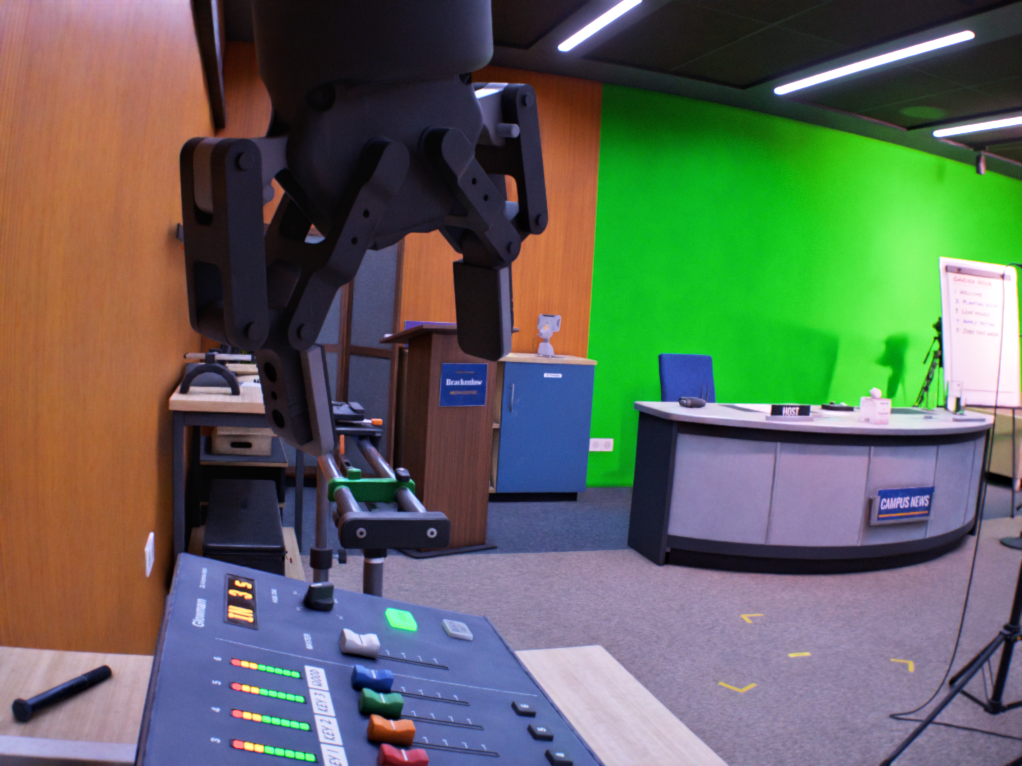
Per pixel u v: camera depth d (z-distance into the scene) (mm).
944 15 3474
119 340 1721
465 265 326
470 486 4171
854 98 5271
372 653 557
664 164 5774
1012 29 3379
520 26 4598
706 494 3986
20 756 465
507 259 318
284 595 635
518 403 5172
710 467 3974
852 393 6395
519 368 5153
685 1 3931
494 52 5072
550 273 5621
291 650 532
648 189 5757
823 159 6137
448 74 240
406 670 558
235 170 218
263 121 5034
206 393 2833
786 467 3886
